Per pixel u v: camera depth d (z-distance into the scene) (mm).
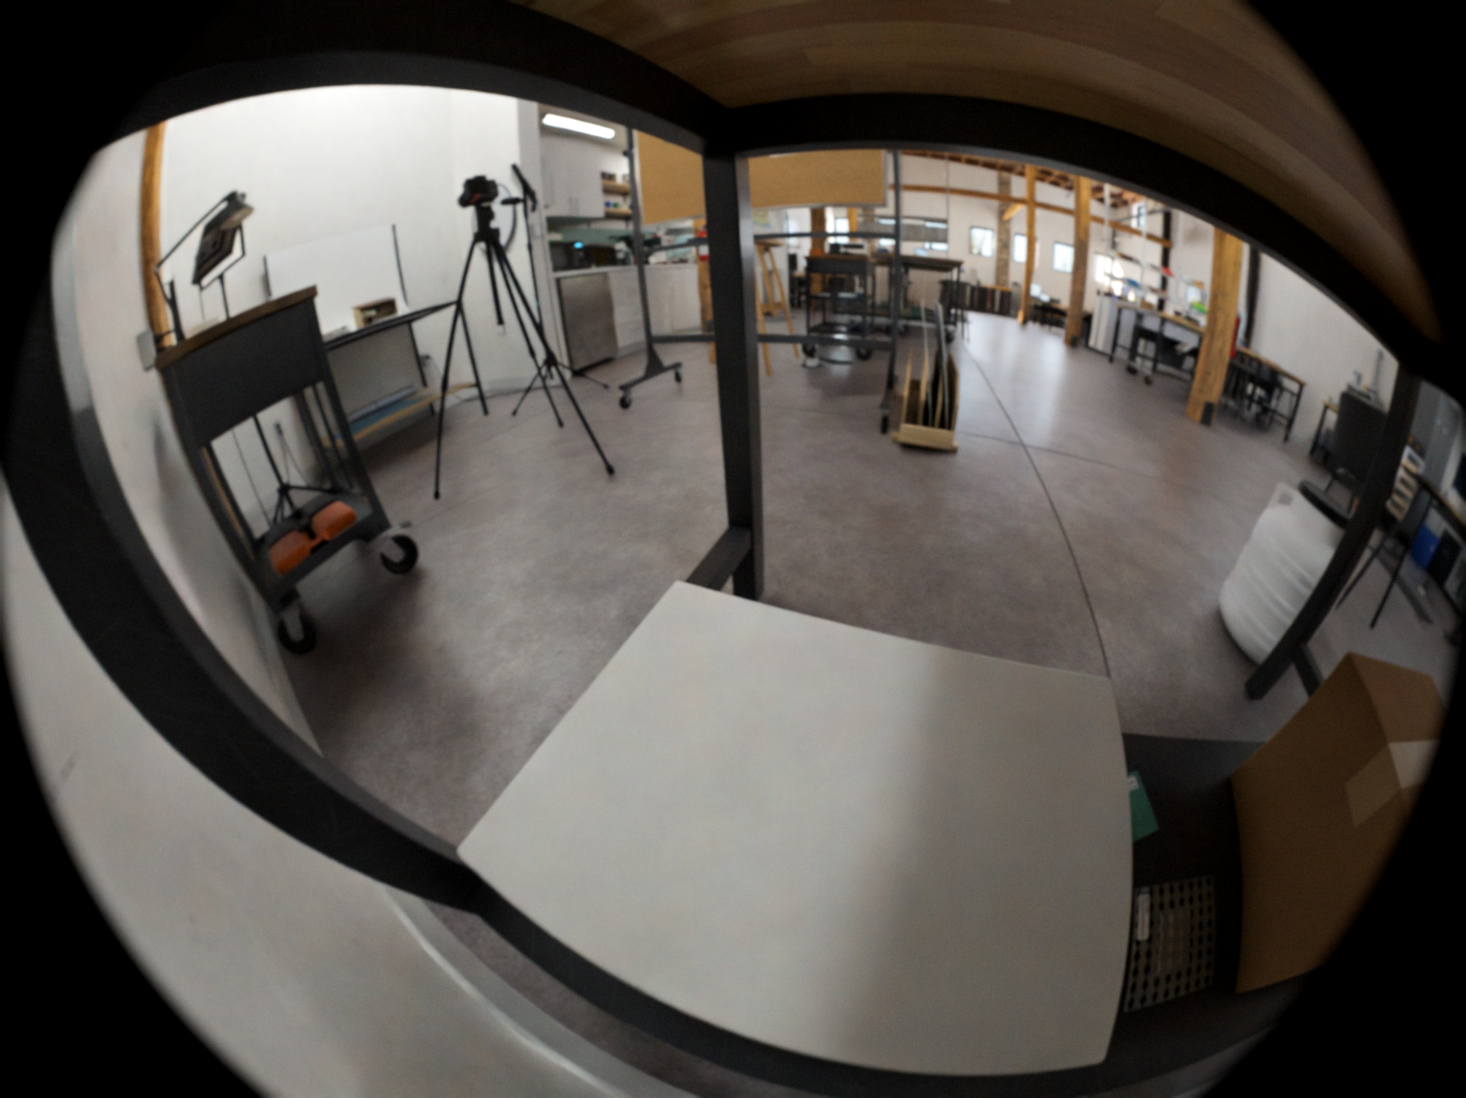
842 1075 103
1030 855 131
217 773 65
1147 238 5351
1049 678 221
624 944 120
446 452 1829
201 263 407
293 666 641
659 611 310
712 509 1159
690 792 191
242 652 414
